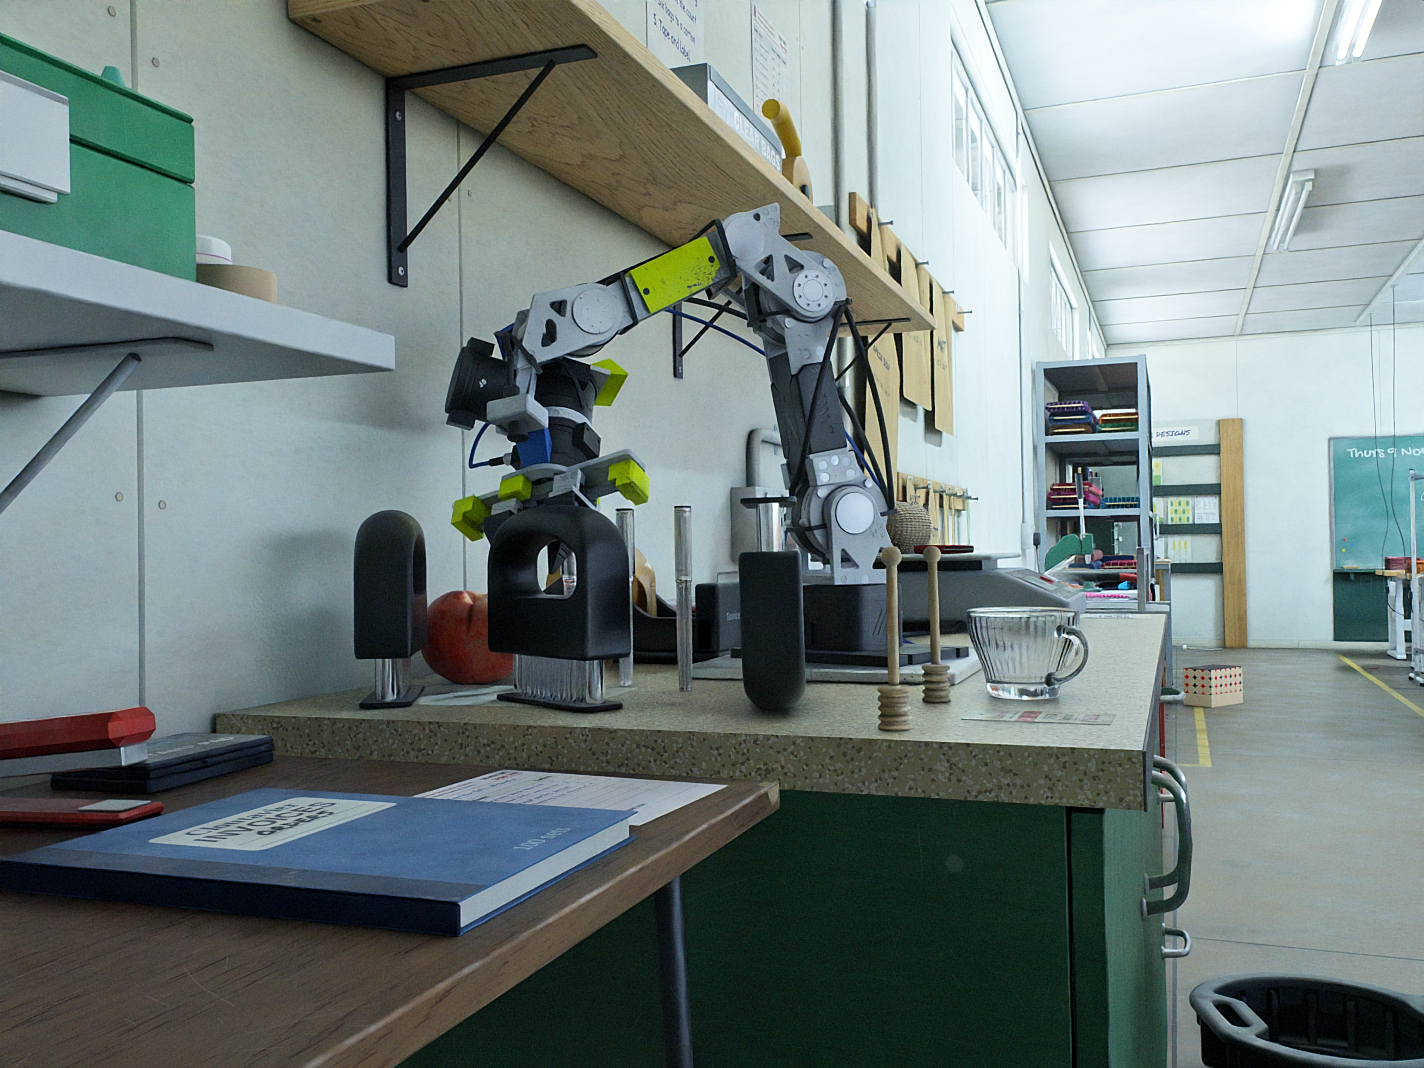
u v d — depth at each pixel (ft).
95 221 1.714
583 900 1.526
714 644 3.870
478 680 3.410
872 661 3.392
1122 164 21.356
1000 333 16.277
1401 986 9.285
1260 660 34.734
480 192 4.067
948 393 11.864
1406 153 21.125
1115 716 2.591
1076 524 26.149
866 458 8.660
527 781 2.305
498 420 3.127
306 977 1.259
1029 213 19.853
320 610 3.267
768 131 4.829
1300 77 17.565
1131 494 29.631
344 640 3.358
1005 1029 2.245
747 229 3.477
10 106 1.564
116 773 2.273
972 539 13.721
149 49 2.768
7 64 1.594
